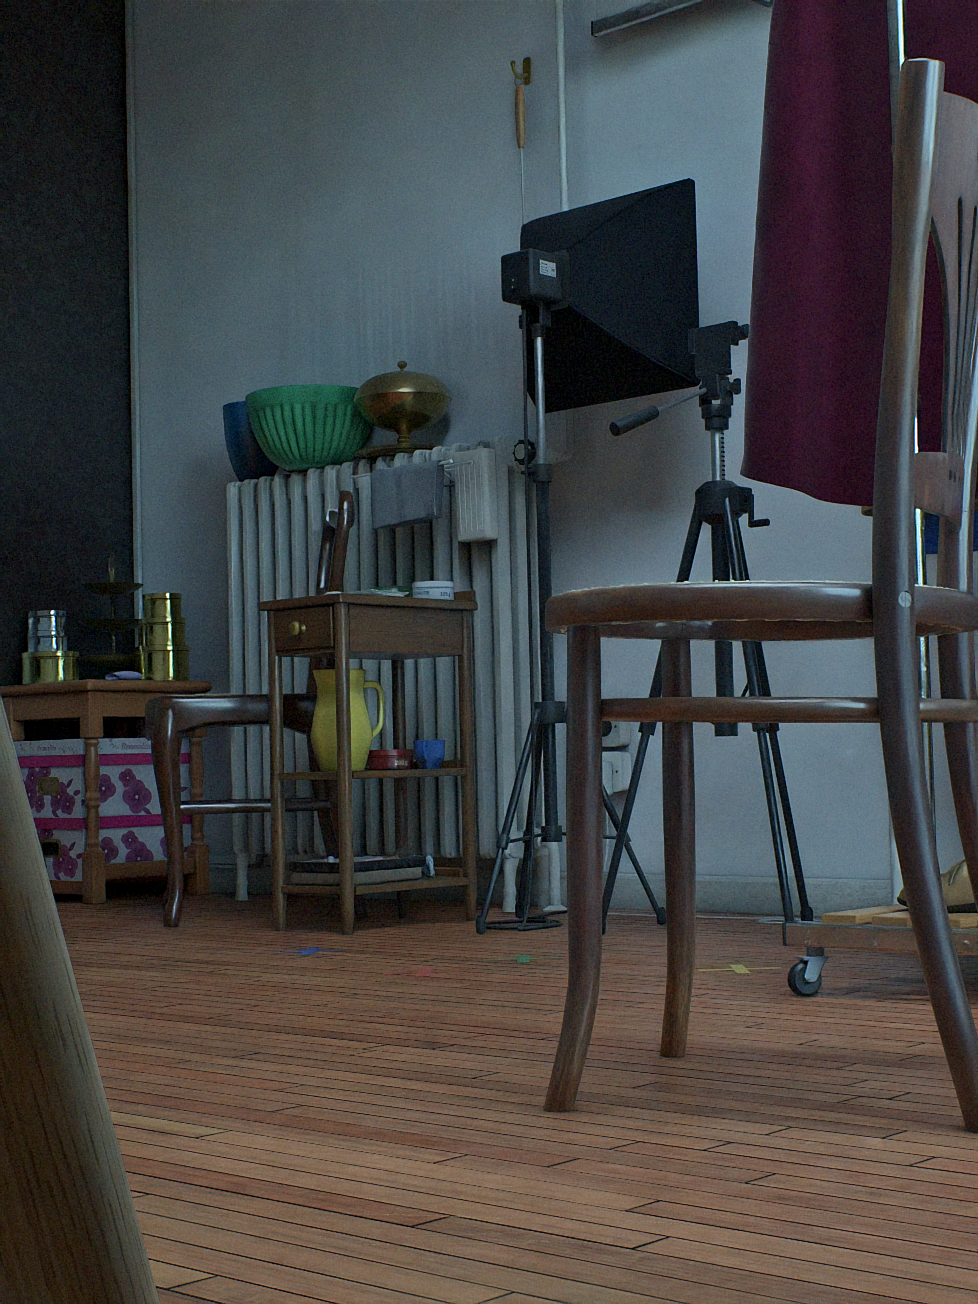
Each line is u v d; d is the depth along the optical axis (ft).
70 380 16.762
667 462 13.307
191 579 16.638
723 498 11.211
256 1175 4.932
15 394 16.349
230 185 16.405
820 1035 7.144
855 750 12.282
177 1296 3.820
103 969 10.153
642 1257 4.029
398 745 13.119
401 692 13.140
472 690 13.659
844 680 12.345
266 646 14.983
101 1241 1.274
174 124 16.916
